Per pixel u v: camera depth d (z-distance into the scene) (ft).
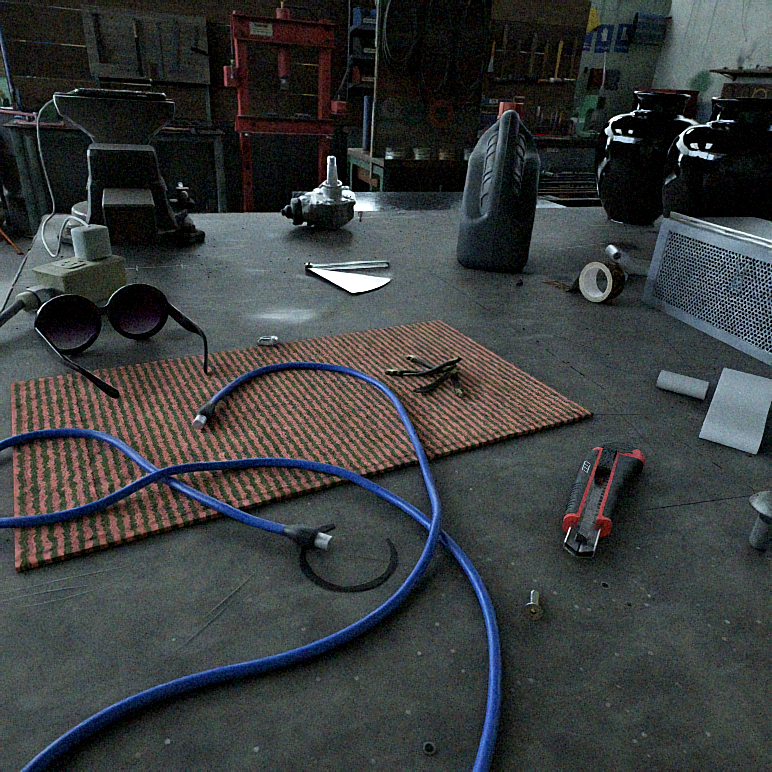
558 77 17.620
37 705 1.051
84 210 3.692
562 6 16.770
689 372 2.461
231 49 14.378
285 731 1.031
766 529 1.483
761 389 2.070
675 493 1.708
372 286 3.201
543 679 1.150
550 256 4.025
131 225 2.983
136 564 1.349
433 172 10.214
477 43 9.552
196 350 2.372
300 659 1.139
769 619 1.319
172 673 1.116
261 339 2.409
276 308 2.844
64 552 1.351
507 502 1.624
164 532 1.445
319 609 1.265
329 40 13.885
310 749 1.007
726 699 1.139
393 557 1.411
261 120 14.088
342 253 3.790
